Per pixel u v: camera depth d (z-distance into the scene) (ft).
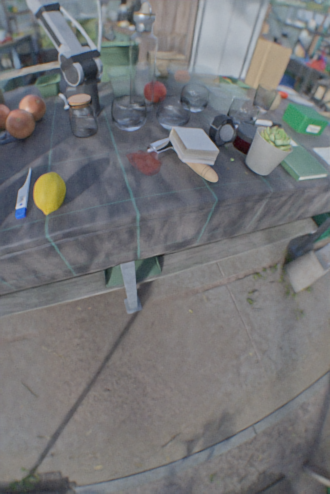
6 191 1.109
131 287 2.378
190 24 4.192
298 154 1.543
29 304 2.416
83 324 3.121
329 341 3.189
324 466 1.990
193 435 2.398
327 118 2.618
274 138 1.156
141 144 1.421
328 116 2.624
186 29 4.315
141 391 2.694
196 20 4.220
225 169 1.351
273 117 2.062
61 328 3.047
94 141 1.412
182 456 2.228
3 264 1.027
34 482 1.772
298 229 3.469
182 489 1.953
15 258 1.024
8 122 1.214
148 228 1.220
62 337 2.977
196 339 3.150
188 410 2.592
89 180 1.188
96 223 1.032
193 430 2.437
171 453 2.247
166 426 2.452
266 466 2.108
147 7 3.785
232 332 3.243
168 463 2.174
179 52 4.952
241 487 1.949
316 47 11.496
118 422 2.432
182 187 1.213
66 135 1.451
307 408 2.569
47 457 2.023
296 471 2.012
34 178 1.176
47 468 1.932
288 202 1.518
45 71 10.451
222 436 2.393
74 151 1.336
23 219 1.010
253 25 4.309
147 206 1.107
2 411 2.248
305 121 1.795
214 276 3.746
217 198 1.186
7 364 2.632
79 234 1.060
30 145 1.371
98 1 0.954
